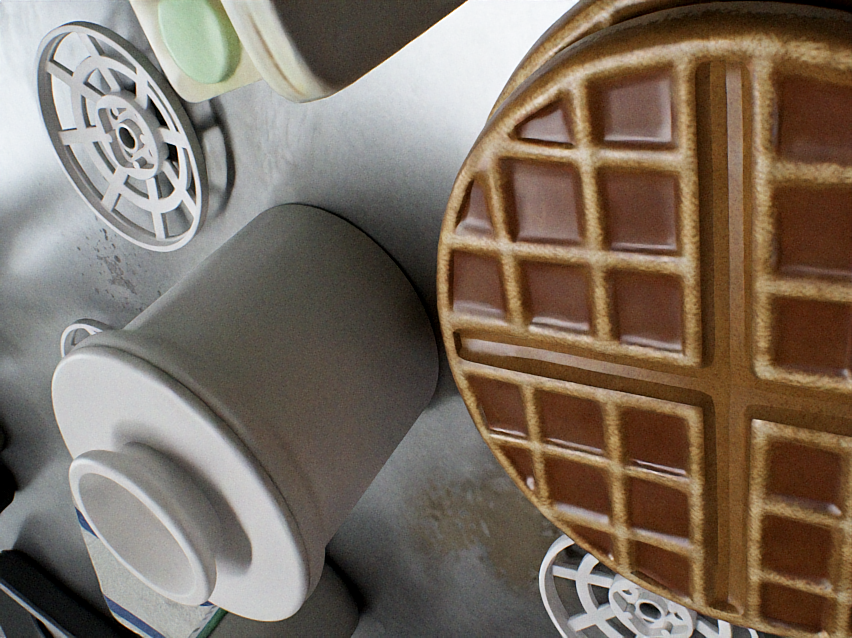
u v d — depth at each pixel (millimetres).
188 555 243
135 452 253
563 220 206
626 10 188
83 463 247
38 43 336
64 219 400
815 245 176
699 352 204
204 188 309
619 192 193
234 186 321
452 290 237
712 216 187
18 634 846
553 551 315
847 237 171
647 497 242
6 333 508
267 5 95
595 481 250
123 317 421
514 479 267
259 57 100
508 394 249
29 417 563
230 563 271
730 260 191
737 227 185
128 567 276
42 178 390
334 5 102
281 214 303
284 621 418
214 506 254
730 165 179
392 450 303
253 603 280
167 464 251
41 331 480
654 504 242
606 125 186
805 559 224
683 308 201
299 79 100
